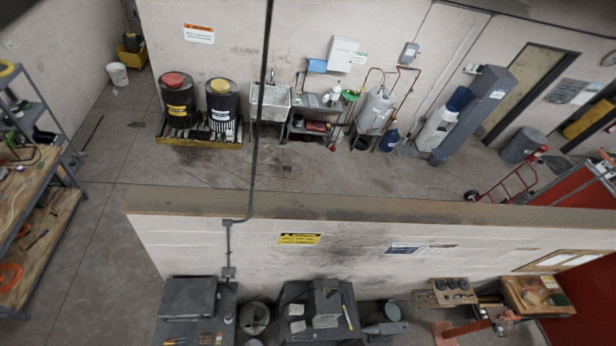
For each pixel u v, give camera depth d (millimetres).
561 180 3320
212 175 4119
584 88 5002
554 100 5155
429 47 4150
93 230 3285
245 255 2042
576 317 3085
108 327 2742
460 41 4113
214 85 3827
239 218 1612
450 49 4202
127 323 2793
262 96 944
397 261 2398
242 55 4023
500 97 4469
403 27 3885
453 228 1952
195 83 4318
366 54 4158
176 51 3902
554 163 6192
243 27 3718
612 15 3982
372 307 3392
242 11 3563
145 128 4417
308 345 2733
